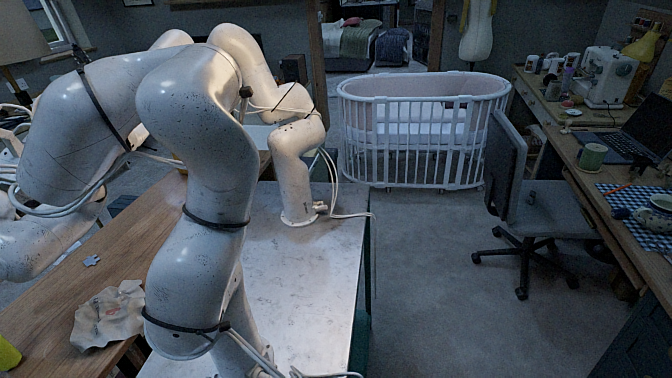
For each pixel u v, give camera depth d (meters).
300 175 0.946
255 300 0.810
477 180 2.728
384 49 5.629
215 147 0.327
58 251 0.483
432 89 2.671
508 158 1.426
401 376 1.483
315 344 0.704
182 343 0.429
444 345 1.587
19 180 0.378
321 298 0.801
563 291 1.789
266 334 0.732
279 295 0.818
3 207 0.460
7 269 0.431
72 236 0.505
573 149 1.589
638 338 1.054
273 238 0.994
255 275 0.877
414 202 2.541
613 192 1.291
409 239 2.208
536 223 1.581
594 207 1.378
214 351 0.573
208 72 0.346
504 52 2.928
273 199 1.165
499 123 1.595
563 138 1.688
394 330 1.670
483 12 2.482
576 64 2.583
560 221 1.580
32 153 0.356
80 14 3.230
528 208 1.666
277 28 3.247
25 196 0.613
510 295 1.792
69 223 0.500
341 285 0.830
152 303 0.393
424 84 2.659
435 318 1.709
